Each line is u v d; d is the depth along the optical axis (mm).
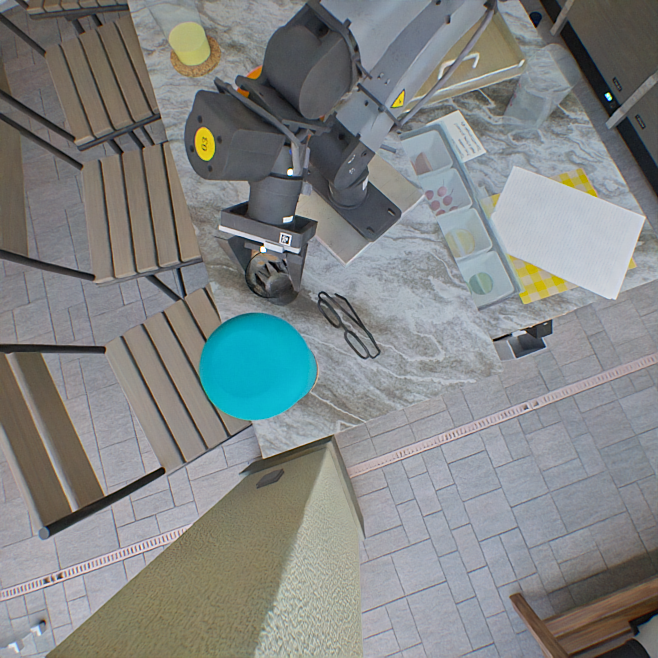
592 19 1660
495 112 786
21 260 746
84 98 1032
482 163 763
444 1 354
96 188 974
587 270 708
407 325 549
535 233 725
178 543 754
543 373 1569
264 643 345
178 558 656
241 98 293
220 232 588
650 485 1469
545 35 1910
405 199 570
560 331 1603
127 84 1037
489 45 809
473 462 1508
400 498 1490
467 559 1437
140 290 1701
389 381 534
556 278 709
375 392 532
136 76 1047
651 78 1514
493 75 801
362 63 308
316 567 613
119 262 930
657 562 1413
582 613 1241
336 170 436
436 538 1456
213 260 579
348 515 1215
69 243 1759
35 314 1693
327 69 297
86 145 1027
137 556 1475
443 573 1430
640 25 1472
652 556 1418
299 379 281
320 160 445
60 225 1779
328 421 526
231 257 444
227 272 574
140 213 955
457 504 1478
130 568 1467
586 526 1450
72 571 1471
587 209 732
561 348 1588
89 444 1569
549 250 718
